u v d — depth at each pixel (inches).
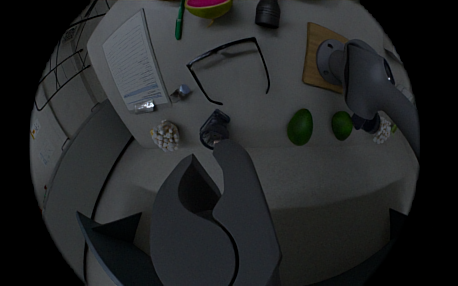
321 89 8.63
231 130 14.96
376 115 5.45
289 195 11.22
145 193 14.97
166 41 7.79
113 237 7.23
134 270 3.88
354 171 9.74
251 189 2.09
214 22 6.43
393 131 5.37
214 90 11.43
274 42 6.96
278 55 7.73
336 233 6.51
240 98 11.63
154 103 13.36
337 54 4.34
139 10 4.42
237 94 11.36
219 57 8.87
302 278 4.79
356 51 2.19
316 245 6.71
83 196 10.76
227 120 13.55
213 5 4.00
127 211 13.11
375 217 4.41
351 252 3.93
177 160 18.06
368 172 8.49
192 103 12.95
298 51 6.90
